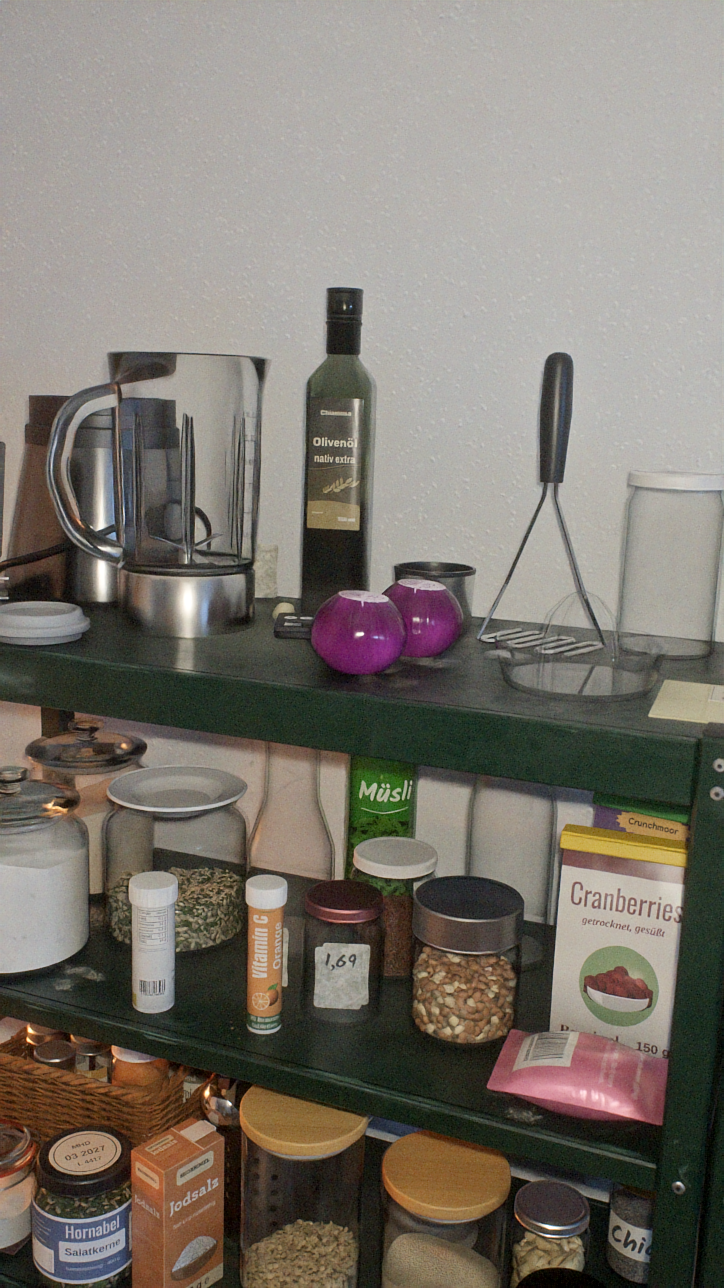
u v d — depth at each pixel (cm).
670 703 87.5
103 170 128.5
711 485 99.6
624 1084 87.9
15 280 135.1
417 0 112.8
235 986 108.1
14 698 99.1
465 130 113.2
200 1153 108.5
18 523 118.7
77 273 131.9
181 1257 108.8
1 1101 124.1
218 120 122.5
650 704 87.5
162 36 123.2
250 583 108.0
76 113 128.5
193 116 123.4
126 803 111.2
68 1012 103.0
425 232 116.4
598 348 112.1
